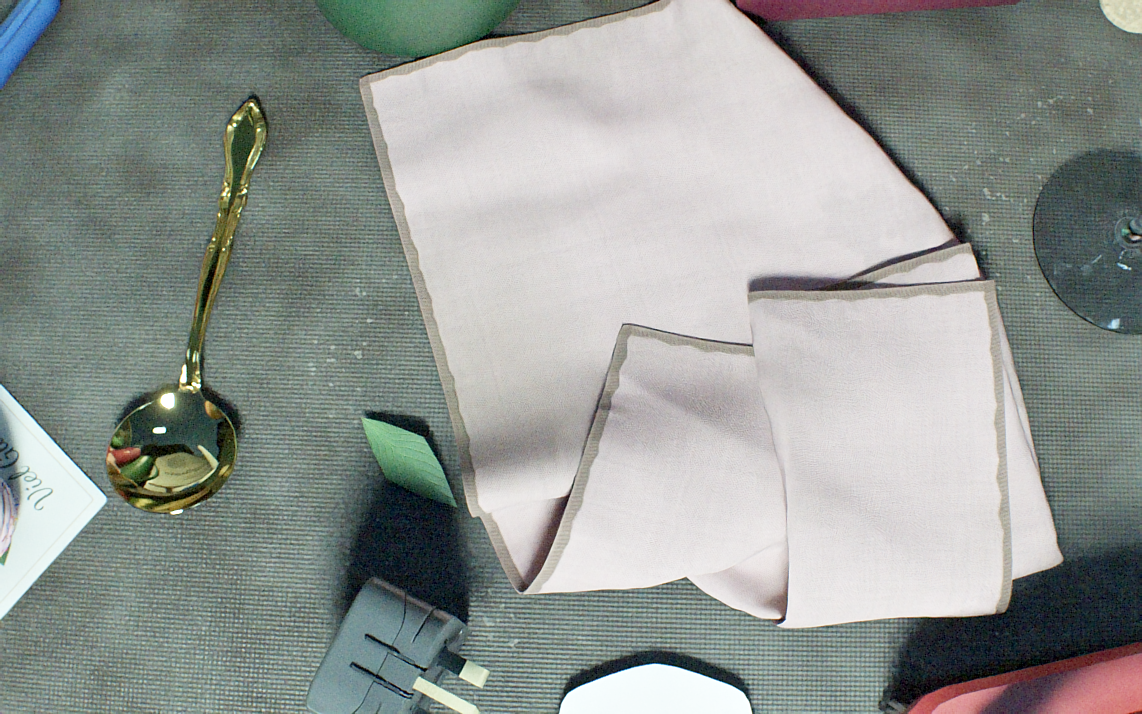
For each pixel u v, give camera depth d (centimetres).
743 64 56.8
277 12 59.4
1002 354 54.2
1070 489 53.9
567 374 54.6
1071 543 53.4
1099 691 48.1
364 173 57.5
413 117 57.9
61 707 52.0
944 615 51.8
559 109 57.2
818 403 52.5
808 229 56.3
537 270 56.1
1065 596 52.9
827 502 51.0
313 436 54.7
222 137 57.9
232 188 57.2
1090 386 55.0
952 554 51.4
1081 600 52.8
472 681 48.3
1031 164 57.4
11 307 56.2
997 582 51.5
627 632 52.7
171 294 56.2
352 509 54.0
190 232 56.9
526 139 57.0
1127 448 54.3
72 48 59.1
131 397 55.2
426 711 48.1
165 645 52.7
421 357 55.5
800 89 56.5
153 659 52.5
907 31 58.9
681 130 57.3
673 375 54.2
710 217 56.6
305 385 55.2
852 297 54.7
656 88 58.0
